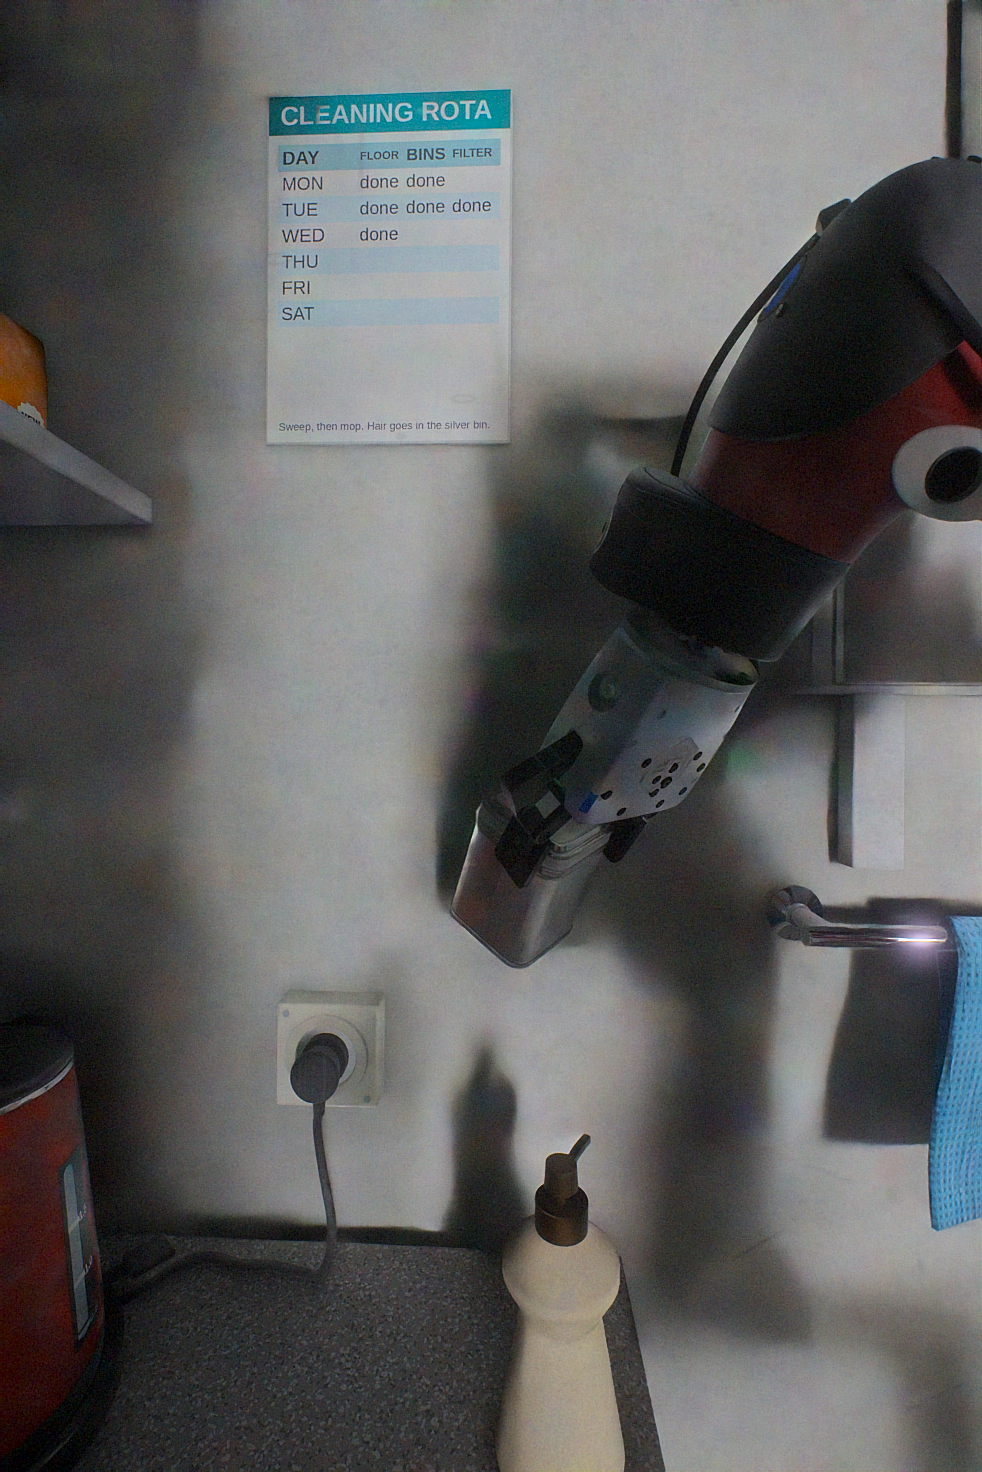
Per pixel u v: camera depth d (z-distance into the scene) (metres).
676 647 0.316
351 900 0.552
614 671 0.313
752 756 0.536
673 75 0.538
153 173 0.558
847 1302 0.533
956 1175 0.443
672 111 0.539
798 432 0.239
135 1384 0.417
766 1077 0.536
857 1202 0.533
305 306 0.546
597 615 0.542
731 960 0.537
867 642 0.428
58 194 0.562
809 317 0.231
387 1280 0.496
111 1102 0.561
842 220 0.231
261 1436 0.387
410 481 0.549
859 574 0.428
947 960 0.478
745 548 0.266
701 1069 0.539
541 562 0.544
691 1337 0.539
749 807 0.536
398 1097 0.550
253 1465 0.372
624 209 0.540
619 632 0.319
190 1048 0.558
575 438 0.542
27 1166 0.367
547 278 0.543
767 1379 0.536
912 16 0.530
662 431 0.539
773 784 0.536
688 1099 0.539
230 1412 0.400
